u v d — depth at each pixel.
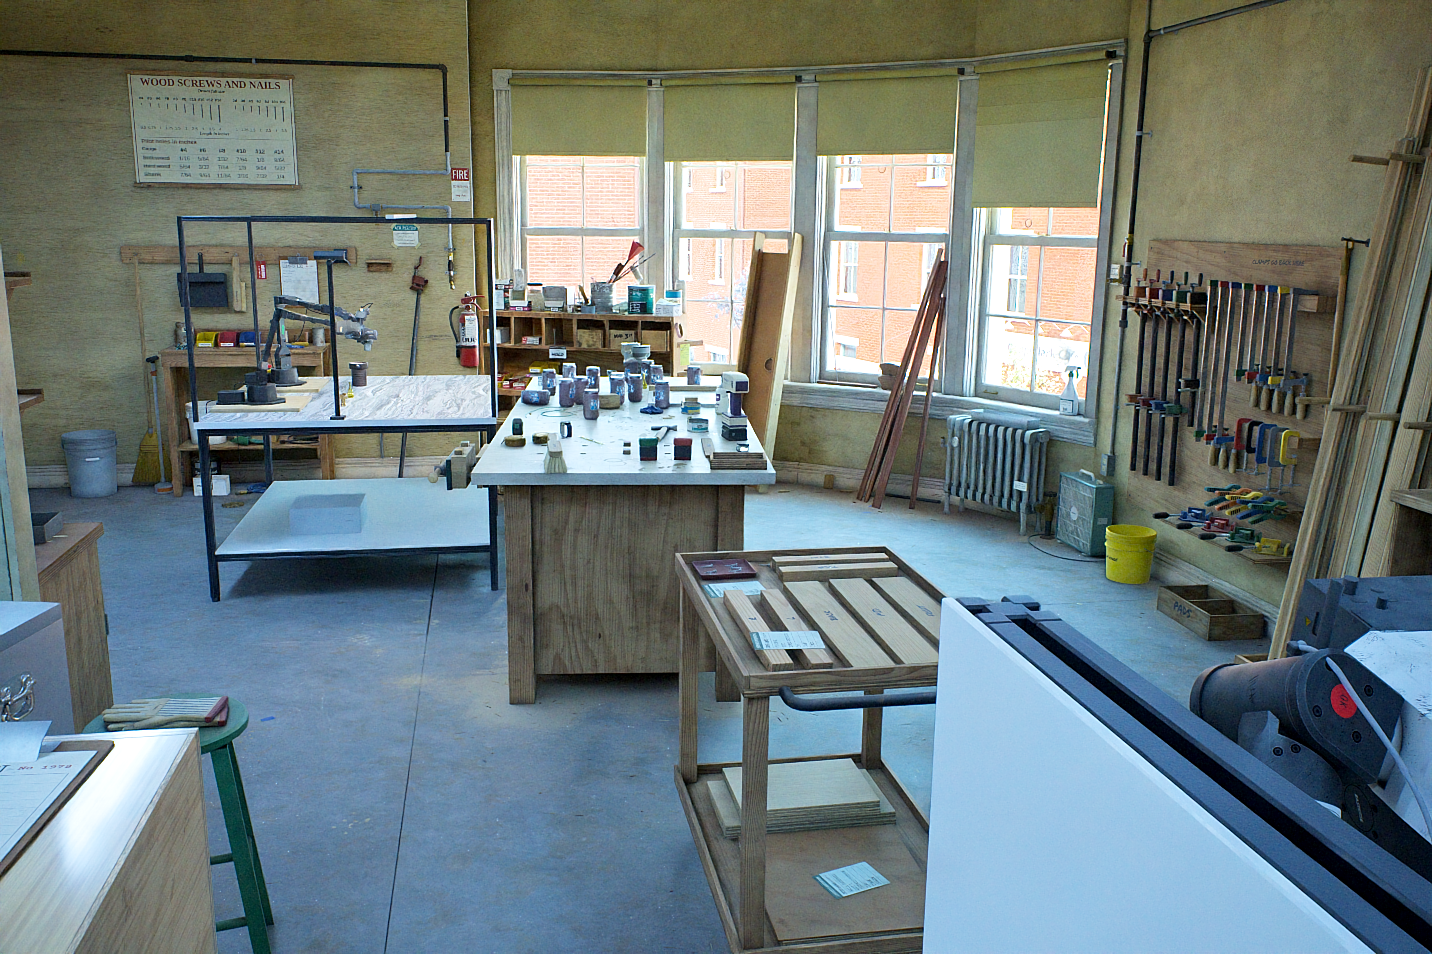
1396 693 1.116
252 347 7.295
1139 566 5.737
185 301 5.038
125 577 5.672
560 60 7.652
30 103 7.025
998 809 0.534
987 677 0.542
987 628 0.552
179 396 7.422
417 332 7.695
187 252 7.330
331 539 5.507
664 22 7.568
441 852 3.269
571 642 4.258
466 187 7.559
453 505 6.173
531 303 7.326
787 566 3.142
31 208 7.143
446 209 7.568
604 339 7.161
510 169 7.785
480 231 7.897
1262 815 0.397
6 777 1.182
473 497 6.352
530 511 4.114
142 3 7.020
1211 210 5.369
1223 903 0.367
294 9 7.171
